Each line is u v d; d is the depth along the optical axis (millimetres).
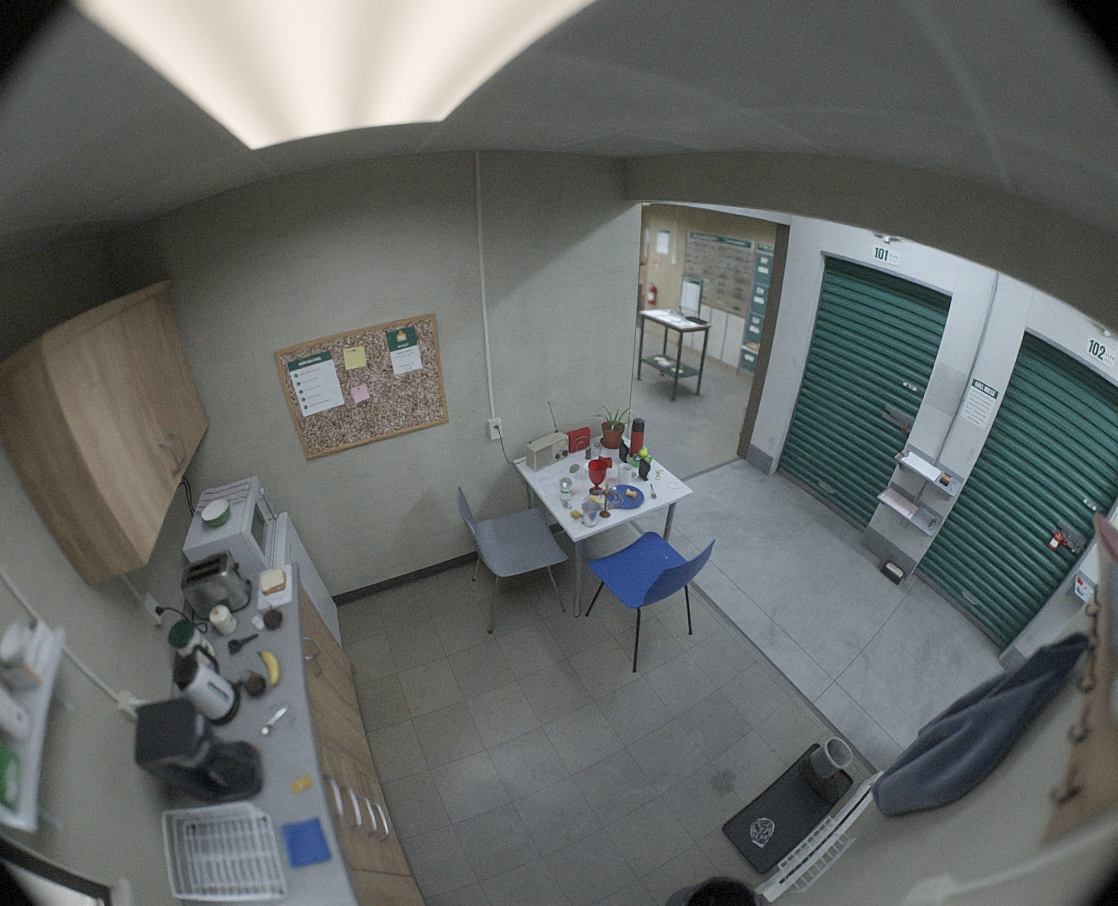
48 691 287
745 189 1305
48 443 469
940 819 538
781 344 3067
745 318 5199
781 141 959
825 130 714
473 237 1724
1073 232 352
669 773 1593
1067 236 375
